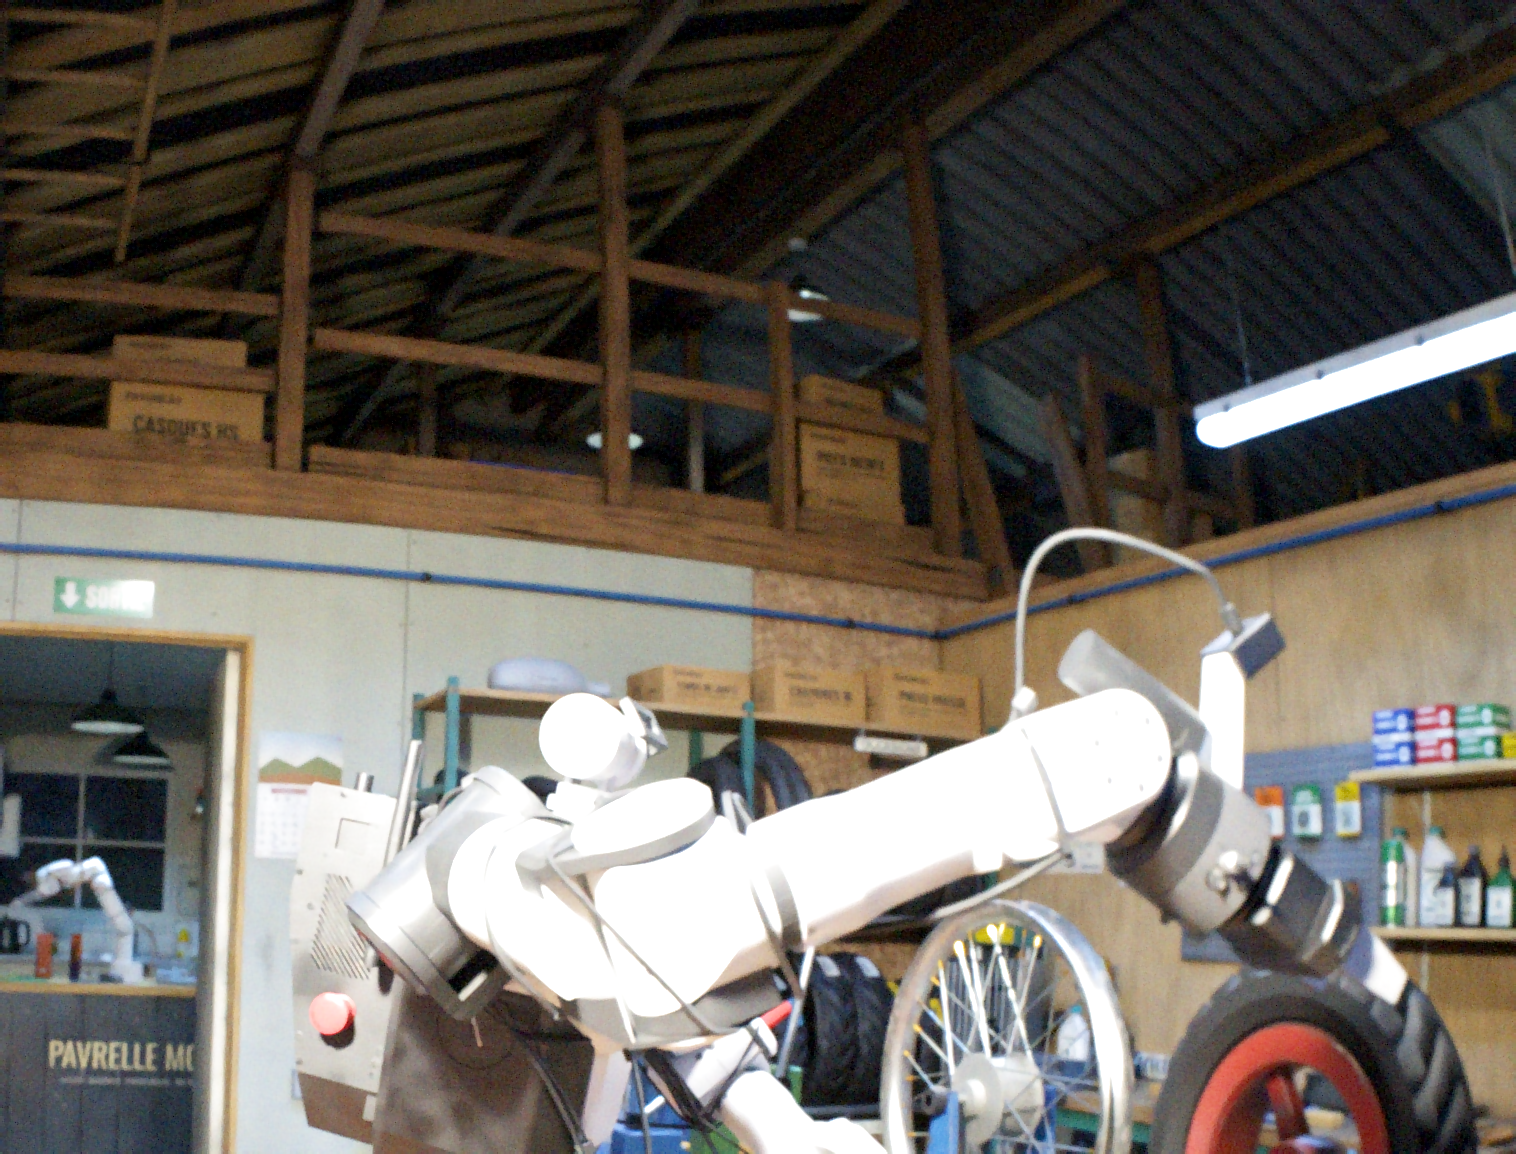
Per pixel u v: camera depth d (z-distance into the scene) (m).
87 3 3.399
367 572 4.579
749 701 4.429
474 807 1.042
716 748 4.879
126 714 6.639
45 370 4.487
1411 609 2.857
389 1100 1.211
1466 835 2.688
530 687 4.419
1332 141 4.079
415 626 4.666
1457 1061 0.941
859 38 5.003
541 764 4.748
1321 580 3.191
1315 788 3.199
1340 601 3.123
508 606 4.731
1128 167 5.196
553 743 1.222
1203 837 0.735
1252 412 2.712
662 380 4.924
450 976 1.051
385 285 6.955
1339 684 3.145
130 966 6.647
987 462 8.386
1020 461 7.706
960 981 4.317
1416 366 2.177
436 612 4.680
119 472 4.445
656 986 0.786
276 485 4.547
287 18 3.902
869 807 0.757
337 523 4.617
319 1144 4.586
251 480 4.530
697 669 4.456
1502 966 2.549
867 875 0.745
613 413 4.839
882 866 0.746
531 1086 1.161
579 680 4.470
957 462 5.274
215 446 4.600
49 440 4.491
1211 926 0.759
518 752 4.732
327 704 4.604
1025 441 7.882
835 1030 4.362
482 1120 1.181
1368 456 6.119
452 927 1.027
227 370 4.608
